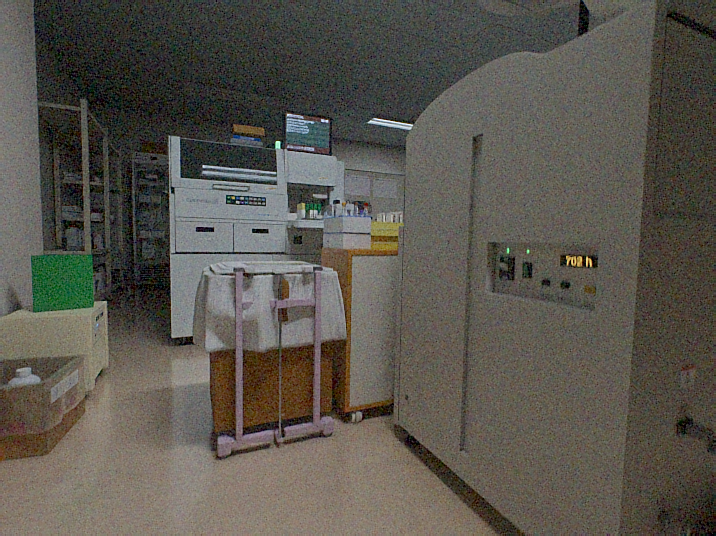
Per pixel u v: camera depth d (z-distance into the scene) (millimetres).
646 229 607
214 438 1300
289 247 2580
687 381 693
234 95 4702
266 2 2891
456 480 1097
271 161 2946
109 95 4872
